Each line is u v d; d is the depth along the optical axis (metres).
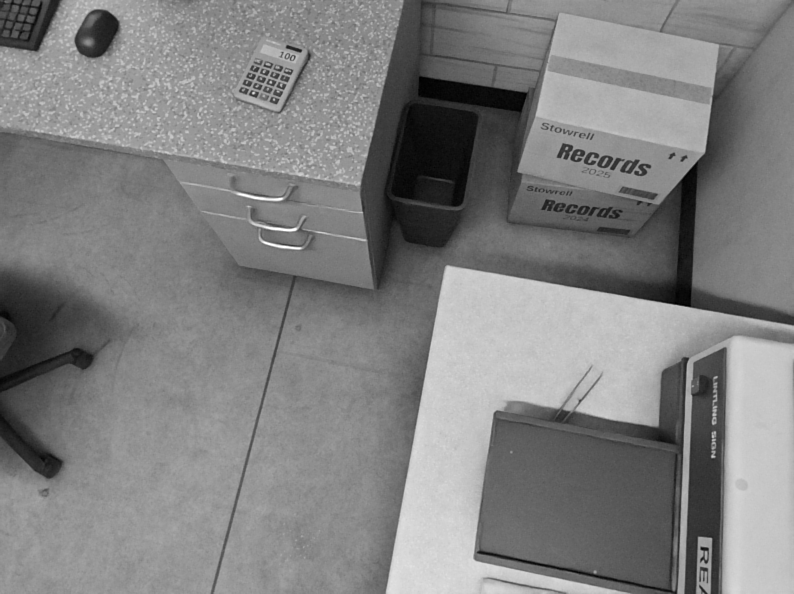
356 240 1.433
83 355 1.727
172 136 1.142
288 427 1.704
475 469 0.796
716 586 0.586
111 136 1.143
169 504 1.644
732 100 1.668
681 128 1.389
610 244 1.863
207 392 1.737
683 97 1.414
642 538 0.702
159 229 1.896
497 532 0.705
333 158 1.123
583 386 0.828
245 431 1.702
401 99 1.561
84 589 1.582
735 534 0.584
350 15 1.224
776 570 0.572
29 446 1.627
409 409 1.715
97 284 1.842
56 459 1.684
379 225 1.576
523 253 1.858
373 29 1.213
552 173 1.604
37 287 1.841
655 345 0.844
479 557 0.688
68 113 1.160
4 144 1.997
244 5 1.235
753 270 1.387
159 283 1.841
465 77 1.906
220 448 1.688
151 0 1.241
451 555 0.764
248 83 1.157
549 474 0.725
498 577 0.756
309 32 1.212
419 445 0.806
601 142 1.428
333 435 1.695
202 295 1.827
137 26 1.221
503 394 0.825
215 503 1.643
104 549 1.611
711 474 0.634
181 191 1.936
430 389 0.829
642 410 0.817
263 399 1.729
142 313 1.812
